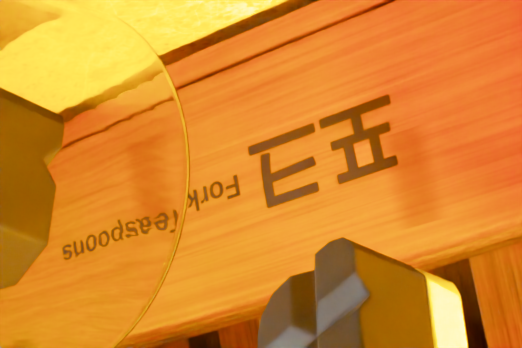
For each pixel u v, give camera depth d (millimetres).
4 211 93
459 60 242
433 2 247
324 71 260
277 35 268
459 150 240
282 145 264
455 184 239
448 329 117
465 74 241
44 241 94
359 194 251
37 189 96
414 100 247
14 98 102
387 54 252
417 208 243
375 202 249
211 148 274
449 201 240
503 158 234
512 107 234
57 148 101
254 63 270
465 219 237
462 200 238
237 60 273
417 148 245
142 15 261
